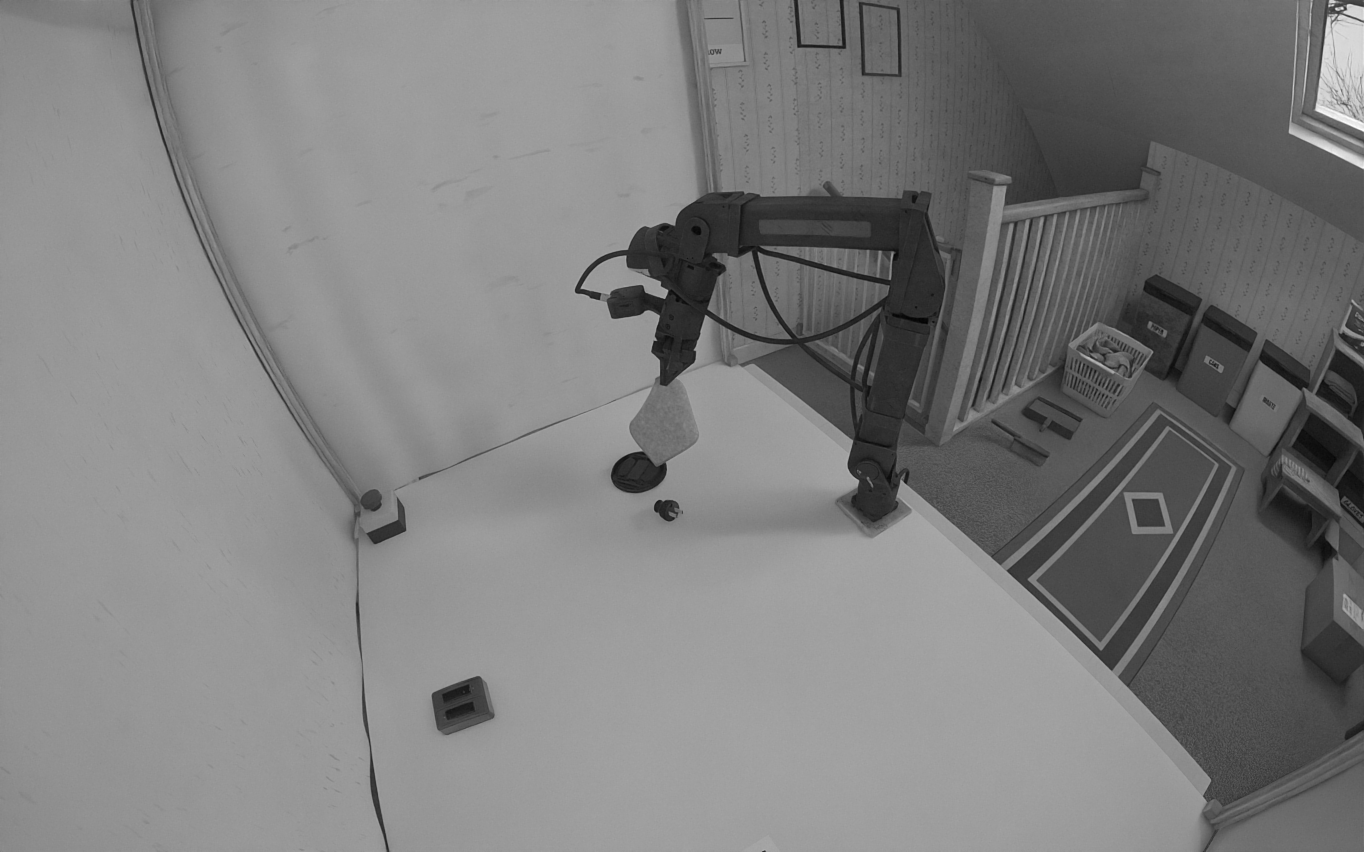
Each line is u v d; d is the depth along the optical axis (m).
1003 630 0.537
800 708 0.519
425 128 0.609
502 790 0.477
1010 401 1.944
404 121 0.587
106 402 0.273
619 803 0.460
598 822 0.444
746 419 0.937
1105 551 1.284
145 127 0.348
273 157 0.521
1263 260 1.214
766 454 0.857
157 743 0.205
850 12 1.574
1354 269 0.694
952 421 1.741
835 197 0.485
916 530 0.685
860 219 0.454
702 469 0.849
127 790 0.153
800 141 1.866
